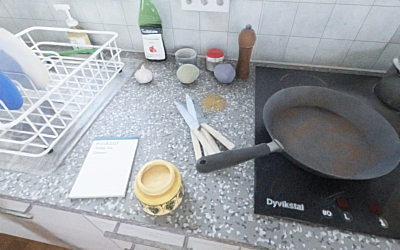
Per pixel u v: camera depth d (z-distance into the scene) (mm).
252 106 582
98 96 626
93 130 521
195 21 699
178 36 747
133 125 533
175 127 527
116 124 536
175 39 758
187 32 731
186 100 597
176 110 572
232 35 709
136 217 371
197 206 384
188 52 738
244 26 681
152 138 501
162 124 535
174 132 515
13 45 484
